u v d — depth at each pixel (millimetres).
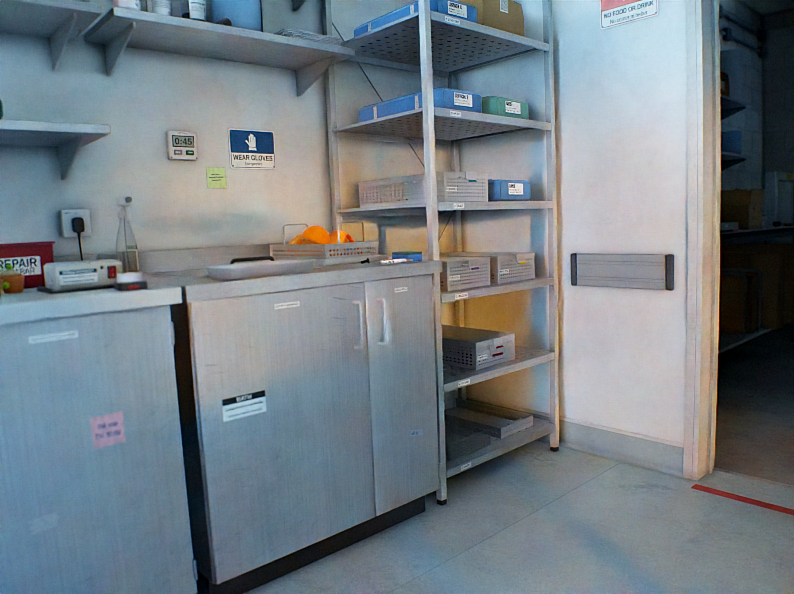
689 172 2309
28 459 1334
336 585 1822
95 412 1426
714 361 2417
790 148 5954
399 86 2877
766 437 2826
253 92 2386
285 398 1771
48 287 1569
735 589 1684
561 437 2886
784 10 5834
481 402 3236
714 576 1755
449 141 3057
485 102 2483
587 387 2757
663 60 2342
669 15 2302
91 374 1416
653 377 2519
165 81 2156
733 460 2587
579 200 2686
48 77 1906
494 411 2939
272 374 1738
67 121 1953
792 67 5851
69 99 1952
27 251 1679
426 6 2116
